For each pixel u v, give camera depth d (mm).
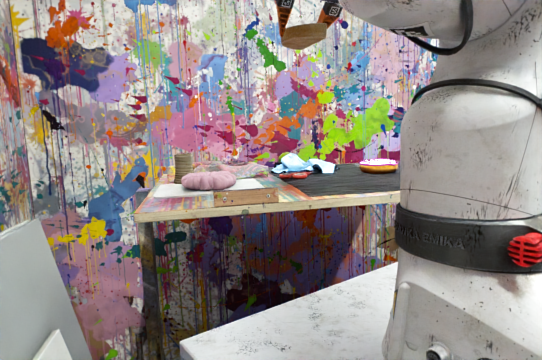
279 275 1506
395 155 1534
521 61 298
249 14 1369
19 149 1240
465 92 299
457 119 289
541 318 258
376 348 378
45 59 1270
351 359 362
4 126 1152
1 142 1129
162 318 1443
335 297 494
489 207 287
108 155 1340
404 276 325
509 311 267
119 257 1388
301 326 425
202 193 844
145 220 690
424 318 310
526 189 287
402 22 275
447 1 258
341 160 1496
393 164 1069
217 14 1350
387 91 1496
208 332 421
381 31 1464
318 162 1144
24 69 1262
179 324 1458
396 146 1531
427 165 307
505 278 278
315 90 1445
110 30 1294
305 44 855
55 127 1300
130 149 1351
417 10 262
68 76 1288
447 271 300
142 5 1303
